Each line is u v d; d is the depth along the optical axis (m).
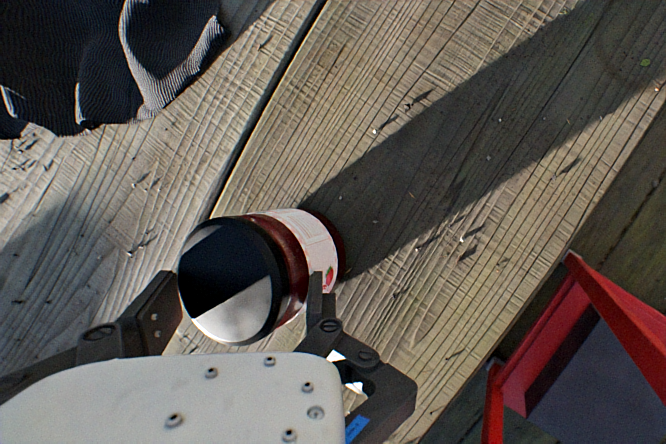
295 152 0.245
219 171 0.258
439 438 1.083
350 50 0.234
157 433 0.091
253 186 0.253
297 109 0.243
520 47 0.215
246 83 0.250
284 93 0.245
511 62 0.217
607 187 0.211
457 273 0.230
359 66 0.234
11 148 0.295
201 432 0.093
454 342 0.232
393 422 0.132
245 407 0.104
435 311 0.233
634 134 0.206
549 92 0.214
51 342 0.299
